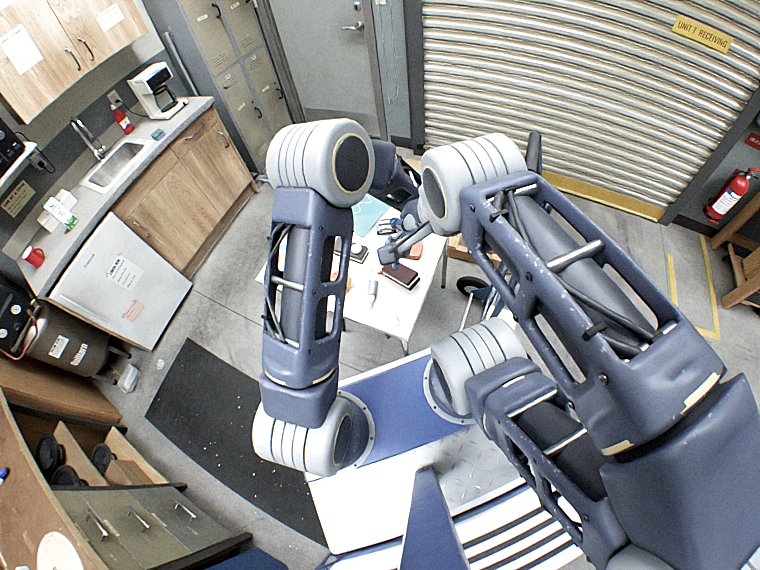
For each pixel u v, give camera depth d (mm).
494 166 218
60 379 1230
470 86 1799
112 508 698
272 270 345
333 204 317
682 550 66
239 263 2017
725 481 68
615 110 1496
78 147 1286
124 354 1618
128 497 824
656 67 1184
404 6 1528
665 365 101
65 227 1126
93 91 1250
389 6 1560
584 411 133
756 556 50
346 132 302
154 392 1542
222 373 1604
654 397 94
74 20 830
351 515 466
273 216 327
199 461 1330
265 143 2441
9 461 524
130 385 1515
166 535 761
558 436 217
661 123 1403
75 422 1056
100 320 1268
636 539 95
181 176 1629
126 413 1462
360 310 969
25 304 956
